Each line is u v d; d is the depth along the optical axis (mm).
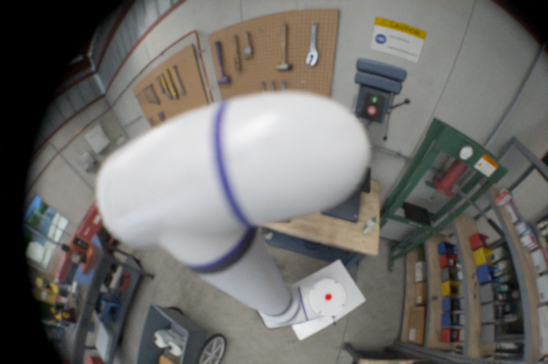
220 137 63
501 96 247
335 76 607
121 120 895
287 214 107
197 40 343
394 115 702
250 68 595
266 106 68
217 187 72
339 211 935
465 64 258
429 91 491
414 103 590
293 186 85
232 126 64
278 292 285
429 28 204
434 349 710
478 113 421
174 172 59
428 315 907
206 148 62
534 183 399
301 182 85
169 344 568
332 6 249
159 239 82
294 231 874
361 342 1176
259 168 74
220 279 146
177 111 883
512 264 835
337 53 485
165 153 55
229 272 145
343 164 89
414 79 475
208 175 67
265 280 217
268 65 578
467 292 621
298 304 447
